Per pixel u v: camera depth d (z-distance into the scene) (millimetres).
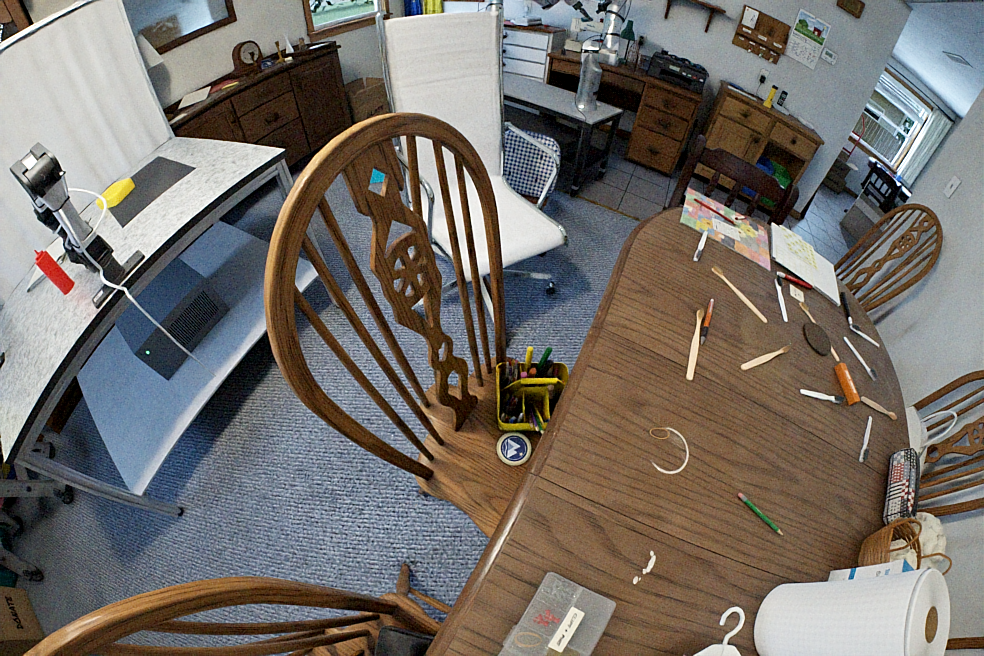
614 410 538
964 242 489
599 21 1999
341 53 2282
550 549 426
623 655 342
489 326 1541
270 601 274
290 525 1056
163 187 834
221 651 223
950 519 369
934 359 643
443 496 742
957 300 539
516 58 2292
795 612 281
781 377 578
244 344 1185
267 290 294
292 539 1030
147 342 937
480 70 1018
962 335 502
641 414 535
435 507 1132
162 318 980
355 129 299
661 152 2212
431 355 603
